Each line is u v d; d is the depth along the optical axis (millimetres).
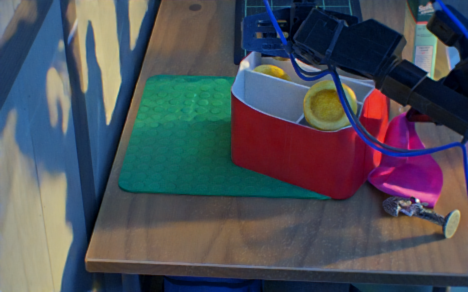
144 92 1778
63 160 1403
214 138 1661
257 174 1581
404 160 1500
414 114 1476
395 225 1484
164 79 1812
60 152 1385
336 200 1533
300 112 1547
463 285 1406
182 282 1935
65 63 1395
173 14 2020
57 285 1391
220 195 1545
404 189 1527
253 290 1967
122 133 1687
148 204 1531
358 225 1485
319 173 1519
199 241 1461
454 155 1623
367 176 1563
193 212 1514
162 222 1496
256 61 1591
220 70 1844
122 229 1484
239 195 1542
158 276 2246
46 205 1319
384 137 1548
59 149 1379
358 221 1492
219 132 1675
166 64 1863
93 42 1569
